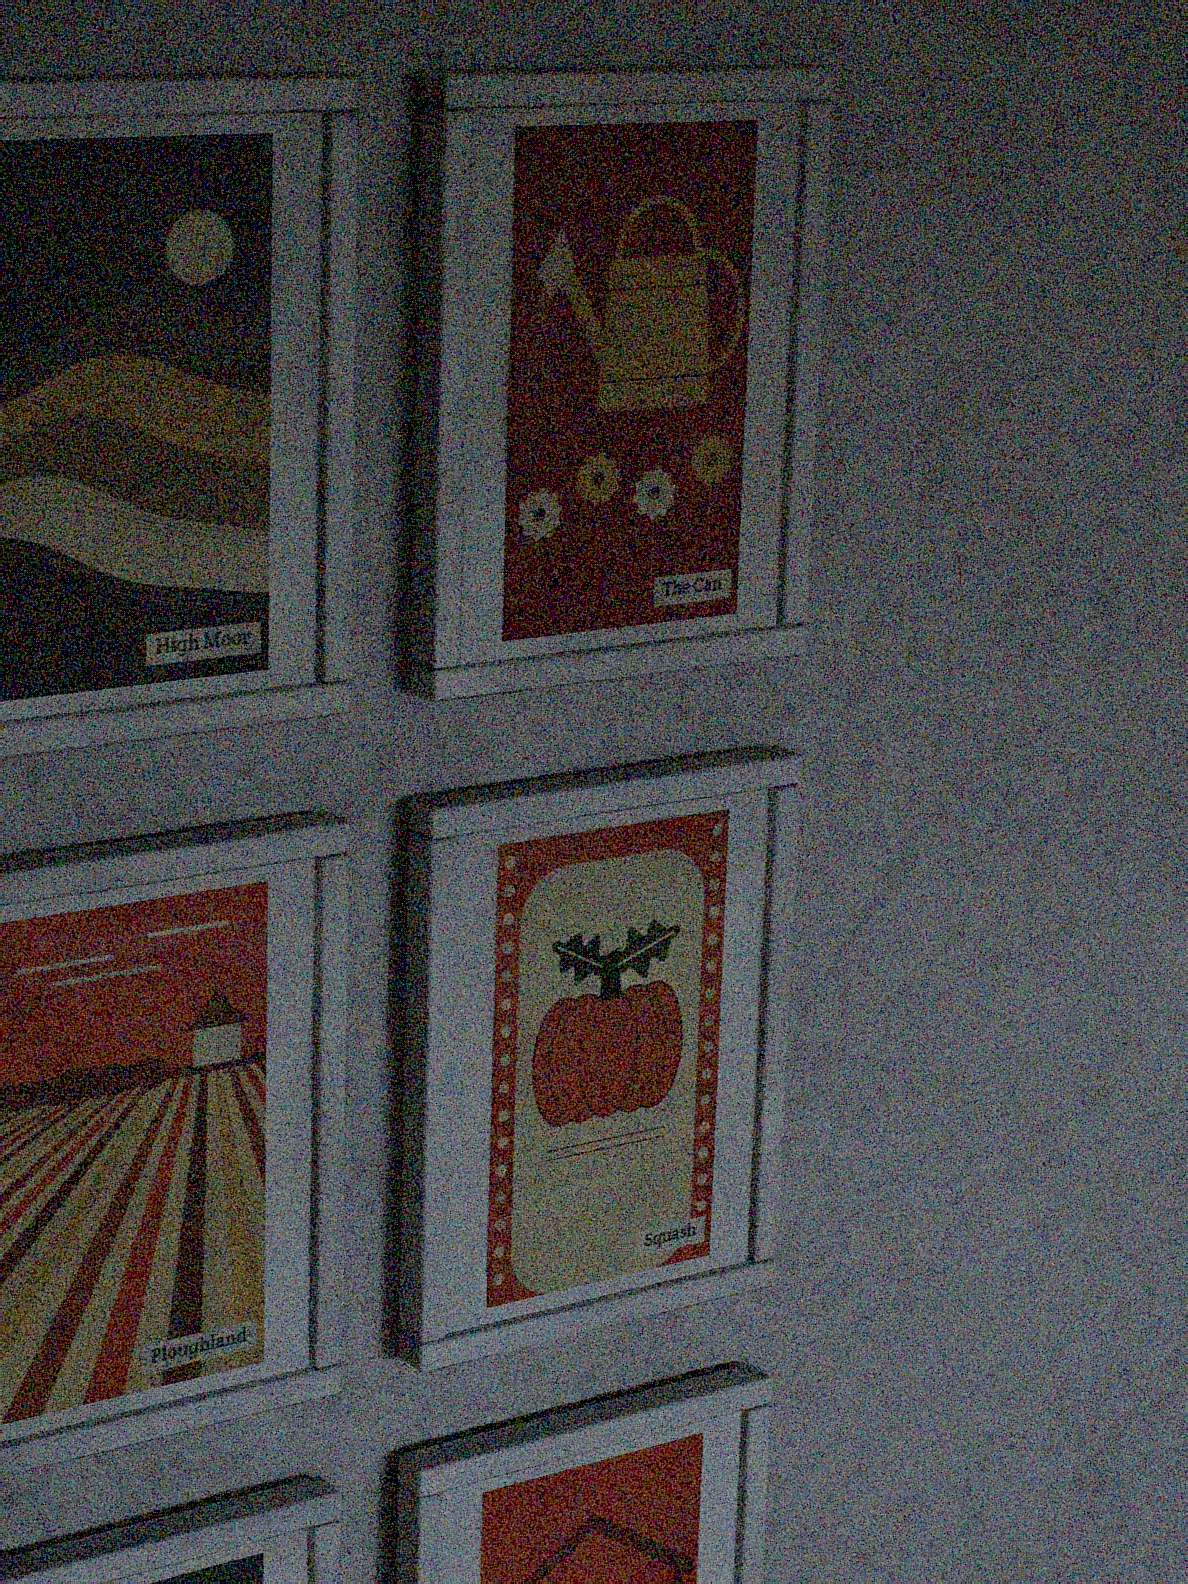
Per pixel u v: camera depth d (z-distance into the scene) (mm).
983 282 1046
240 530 911
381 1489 1027
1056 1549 1192
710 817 1019
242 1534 982
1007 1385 1161
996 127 1035
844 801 1063
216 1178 954
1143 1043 1159
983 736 1088
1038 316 1061
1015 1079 1130
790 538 1008
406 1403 1024
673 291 969
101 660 898
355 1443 1018
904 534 1052
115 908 917
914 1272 1125
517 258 938
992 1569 1177
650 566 987
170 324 886
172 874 920
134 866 913
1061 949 1128
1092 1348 1179
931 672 1071
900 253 1026
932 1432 1146
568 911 998
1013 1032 1125
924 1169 1117
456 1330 1012
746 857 1030
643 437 975
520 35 938
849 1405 1123
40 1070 916
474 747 983
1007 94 1034
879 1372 1127
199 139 879
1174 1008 1163
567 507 966
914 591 1059
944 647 1071
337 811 963
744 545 1004
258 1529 985
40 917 905
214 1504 988
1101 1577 1208
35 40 862
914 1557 1155
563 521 967
